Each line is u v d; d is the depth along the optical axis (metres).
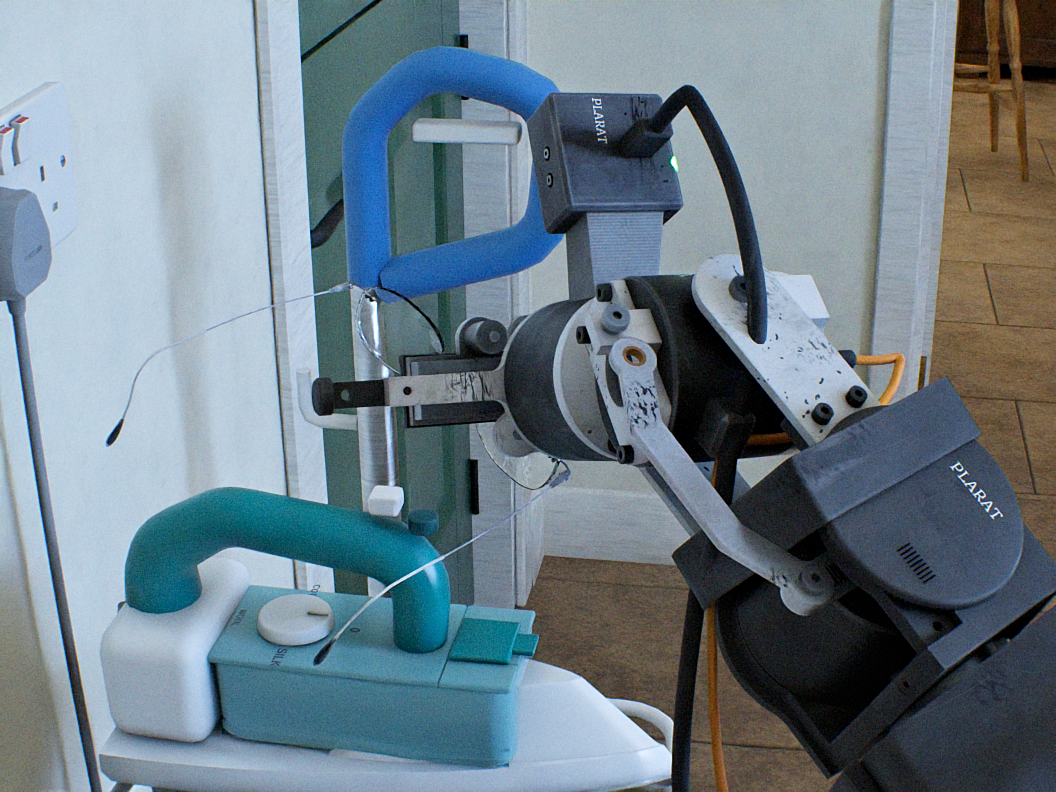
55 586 0.863
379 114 0.965
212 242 1.130
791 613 0.448
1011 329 3.537
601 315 0.457
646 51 2.323
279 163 1.219
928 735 0.410
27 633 0.874
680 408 0.459
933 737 0.409
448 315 2.212
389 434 1.062
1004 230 4.140
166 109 1.025
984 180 4.531
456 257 0.998
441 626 0.764
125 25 0.948
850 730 0.448
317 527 0.749
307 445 1.336
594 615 2.519
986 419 3.127
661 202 0.533
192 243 1.092
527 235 0.983
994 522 0.433
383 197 0.996
